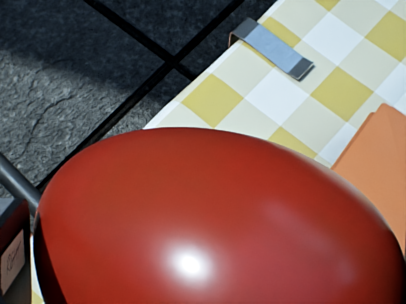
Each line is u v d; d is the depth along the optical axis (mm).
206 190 141
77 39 1421
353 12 535
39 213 159
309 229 138
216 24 1443
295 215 139
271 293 133
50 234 152
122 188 146
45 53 1409
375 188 444
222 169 144
